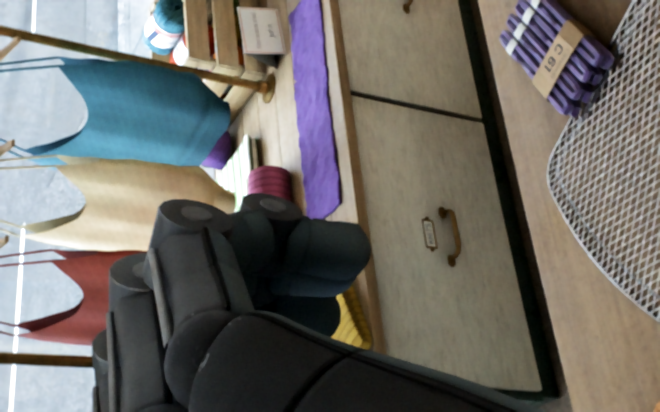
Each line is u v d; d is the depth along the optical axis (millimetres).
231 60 2191
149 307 202
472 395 142
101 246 1971
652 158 721
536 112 862
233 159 2263
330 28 1947
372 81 1936
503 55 919
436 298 1742
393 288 1705
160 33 2269
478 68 2195
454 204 1880
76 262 1583
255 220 205
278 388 144
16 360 1623
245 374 146
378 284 1693
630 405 718
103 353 225
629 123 746
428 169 1892
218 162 2339
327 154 1864
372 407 140
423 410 139
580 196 795
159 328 194
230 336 150
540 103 859
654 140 723
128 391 180
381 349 1616
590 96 779
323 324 250
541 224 834
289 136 2057
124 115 1900
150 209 1832
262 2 2315
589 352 762
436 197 1865
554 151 832
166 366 157
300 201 1959
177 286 175
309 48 2018
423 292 1734
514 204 2035
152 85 1832
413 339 1672
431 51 2068
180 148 2011
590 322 765
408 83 1984
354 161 1792
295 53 2075
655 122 735
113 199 1784
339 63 1899
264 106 2210
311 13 2027
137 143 1980
